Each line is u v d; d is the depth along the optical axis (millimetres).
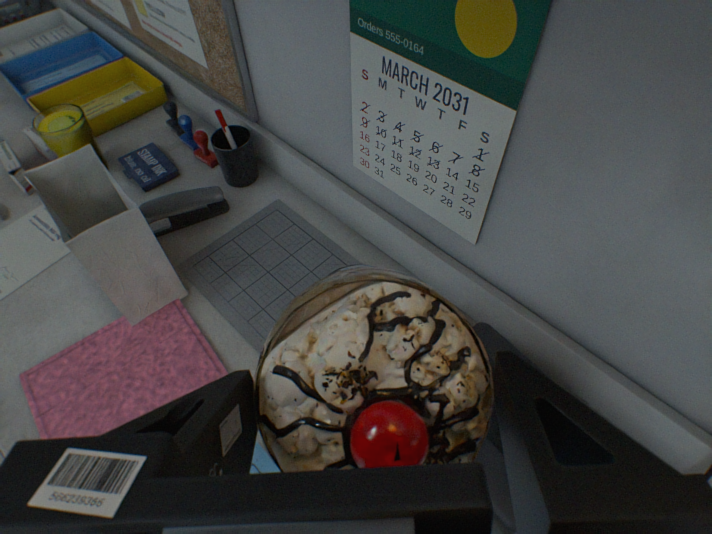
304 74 664
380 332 119
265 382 126
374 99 578
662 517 85
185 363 648
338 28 557
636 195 408
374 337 118
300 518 70
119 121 984
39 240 795
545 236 514
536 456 97
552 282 549
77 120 814
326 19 563
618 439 98
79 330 688
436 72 482
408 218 689
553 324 593
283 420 116
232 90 834
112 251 584
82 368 645
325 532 69
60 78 1098
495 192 529
